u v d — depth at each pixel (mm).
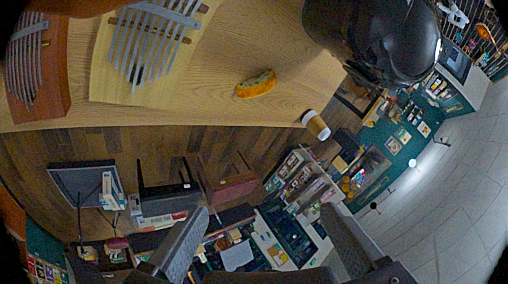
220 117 335
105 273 1120
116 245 1023
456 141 1834
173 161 1498
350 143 3752
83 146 734
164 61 154
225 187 1485
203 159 1761
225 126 1596
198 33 162
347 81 1941
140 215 1318
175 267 58
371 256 52
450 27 660
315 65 381
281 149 2764
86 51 99
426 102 3992
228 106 326
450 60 2637
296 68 353
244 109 359
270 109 412
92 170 831
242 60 265
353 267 58
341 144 3941
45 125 87
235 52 246
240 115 366
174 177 1677
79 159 748
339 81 511
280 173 3038
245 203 3939
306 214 2936
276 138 2378
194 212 106
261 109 392
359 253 58
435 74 2176
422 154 4010
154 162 1346
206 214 119
